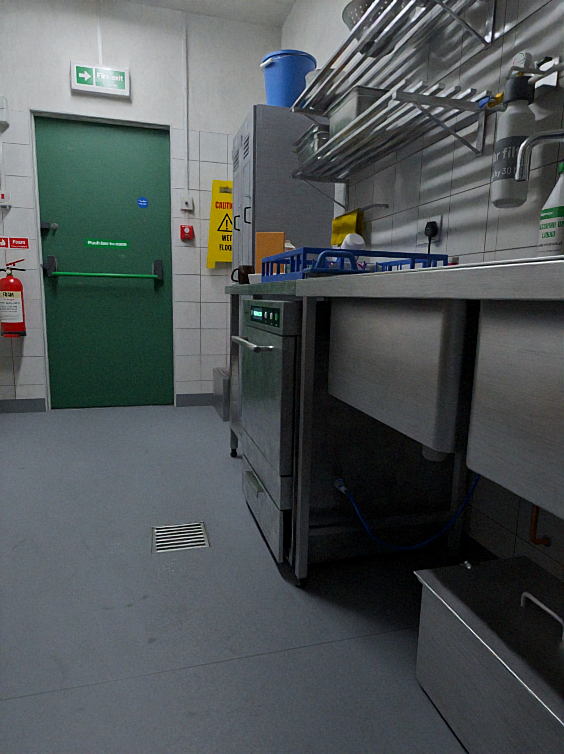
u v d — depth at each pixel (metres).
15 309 3.230
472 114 1.534
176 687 1.083
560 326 0.578
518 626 0.902
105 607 1.353
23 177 3.254
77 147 3.376
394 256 1.543
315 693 1.075
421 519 1.541
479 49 1.495
